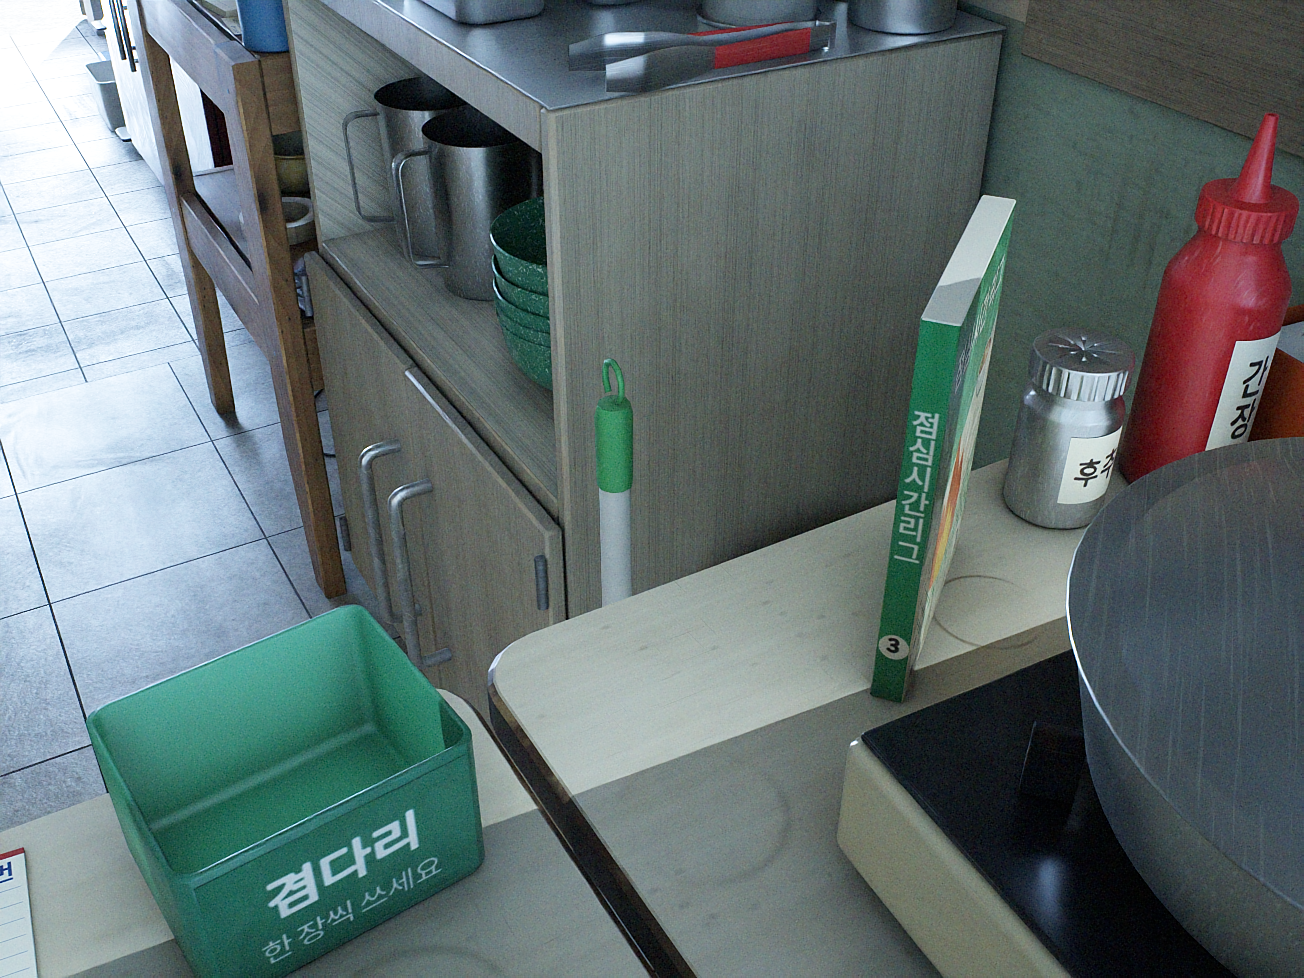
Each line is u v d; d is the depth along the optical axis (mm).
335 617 519
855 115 967
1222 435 672
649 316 963
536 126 861
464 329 1269
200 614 1731
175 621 1719
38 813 1445
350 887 455
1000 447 1161
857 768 458
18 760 1511
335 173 1411
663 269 948
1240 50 826
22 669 1640
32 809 1450
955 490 589
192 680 490
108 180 3014
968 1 1037
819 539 675
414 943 472
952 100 1009
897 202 1034
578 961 466
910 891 447
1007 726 461
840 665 596
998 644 608
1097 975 377
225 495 1959
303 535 1877
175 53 1618
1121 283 985
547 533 1024
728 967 464
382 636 506
